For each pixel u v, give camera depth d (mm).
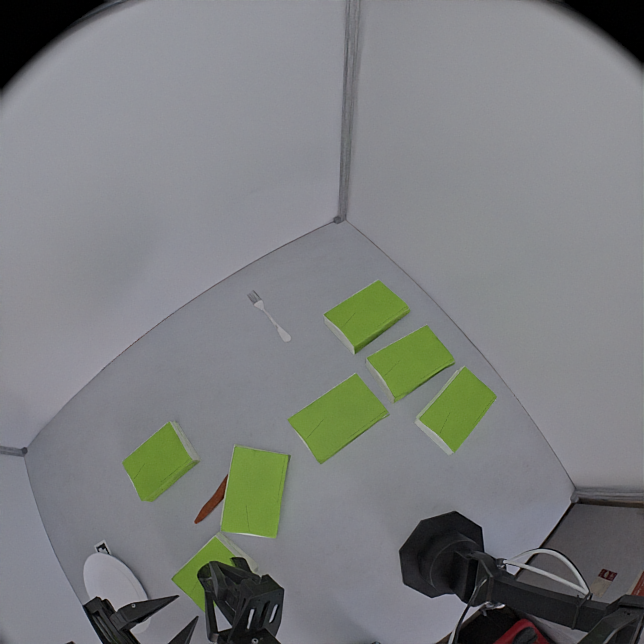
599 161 159
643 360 242
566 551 902
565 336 376
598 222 216
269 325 640
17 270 241
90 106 150
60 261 310
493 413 577
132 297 513
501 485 521
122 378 589
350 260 710
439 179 406
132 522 473
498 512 501
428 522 491
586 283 287
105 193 290
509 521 492
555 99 143
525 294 412
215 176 417
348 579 459
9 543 266
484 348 606
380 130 416
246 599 178
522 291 414
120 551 443
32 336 350
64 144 168
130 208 350
